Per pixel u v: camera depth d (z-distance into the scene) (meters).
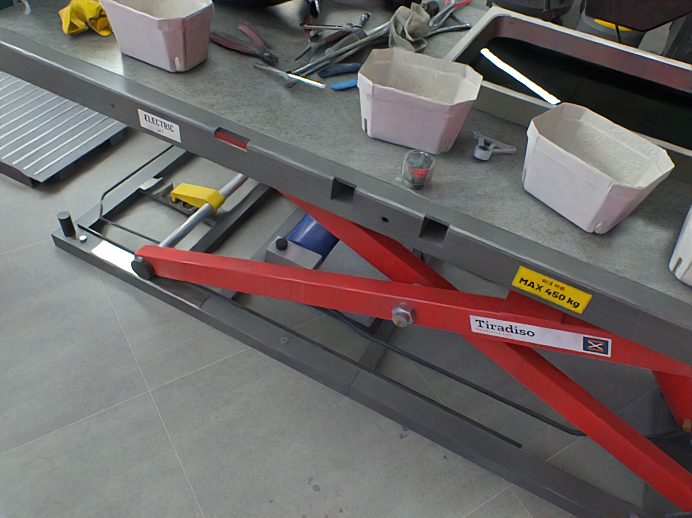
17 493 1.170
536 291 0.810
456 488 1.260
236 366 1.418
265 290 1.309
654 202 0.895
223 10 1.210
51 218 1.703
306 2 1.233
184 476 1.223
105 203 1.718
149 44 0.987
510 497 1.258
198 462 1.246
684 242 0.747
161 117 0.958
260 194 1.812
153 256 1.459
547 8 0.830
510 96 0.975
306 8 1.255
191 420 1.310
